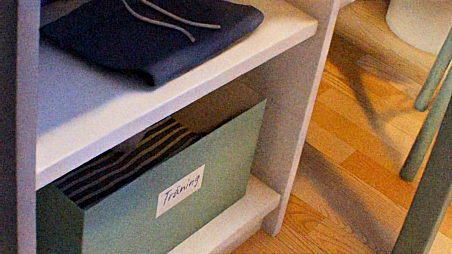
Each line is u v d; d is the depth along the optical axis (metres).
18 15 0.338
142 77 0.749
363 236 1.159
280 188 1.073
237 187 1.023
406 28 1.716
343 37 1.686
